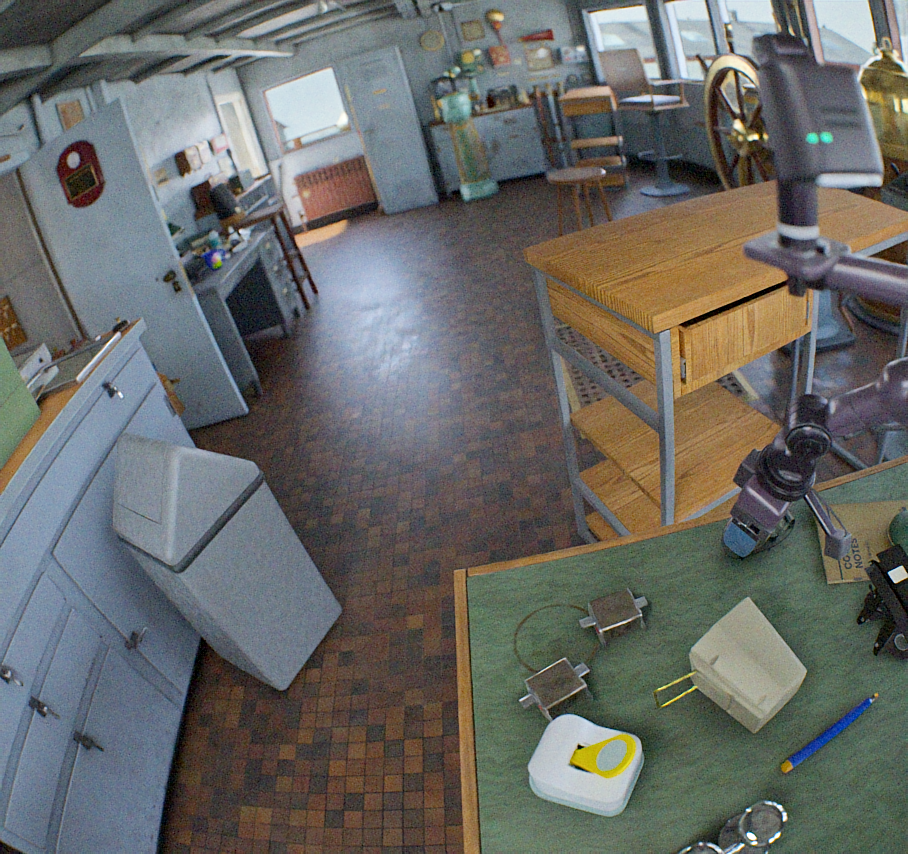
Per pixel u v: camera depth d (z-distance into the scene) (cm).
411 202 605.3
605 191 511.1
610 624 60.3
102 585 134.2
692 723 50.5
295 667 164.5
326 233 620.4
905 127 169.3
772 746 45.1
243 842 119.0
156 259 253.6
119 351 160.8
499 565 75.2
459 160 552.3
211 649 181.0
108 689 122.7
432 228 522.1
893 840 30.2
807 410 46.6
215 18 263.6
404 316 365.6
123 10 148.7
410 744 140.6
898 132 173.5
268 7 292.1
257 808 128.4
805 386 120.9
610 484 167.9
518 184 599.9
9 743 79.5
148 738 130.9
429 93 572.7
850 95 20.3
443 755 136.0
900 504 61.9
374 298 405.7
